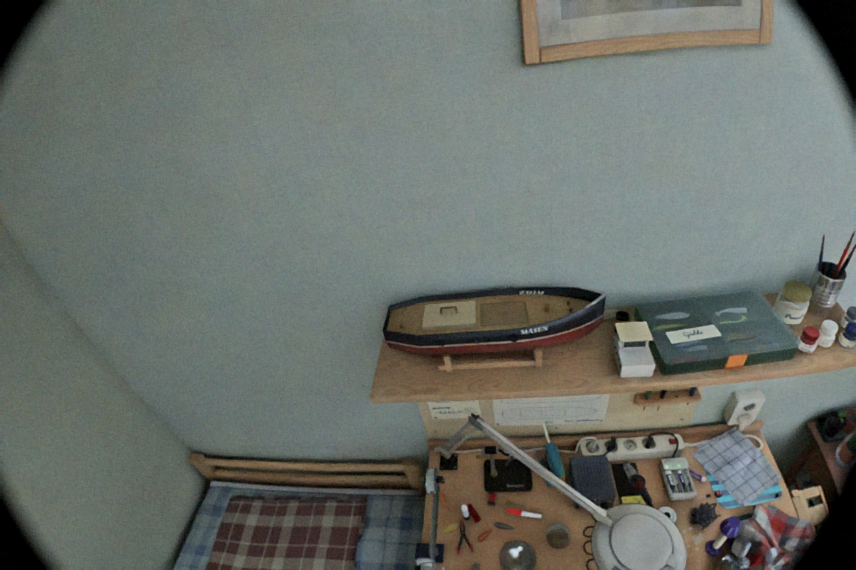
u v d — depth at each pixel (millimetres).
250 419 1368
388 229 849
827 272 758
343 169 776
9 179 853
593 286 888
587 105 661
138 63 677
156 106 726
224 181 815
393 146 739
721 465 1061
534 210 790
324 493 1469
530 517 1081
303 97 698
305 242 890
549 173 741
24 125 762
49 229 938
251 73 679
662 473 1086
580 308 796
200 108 724
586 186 749
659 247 811
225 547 1321
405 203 808
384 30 622
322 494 1466
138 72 687
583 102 659
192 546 1362
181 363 1214
